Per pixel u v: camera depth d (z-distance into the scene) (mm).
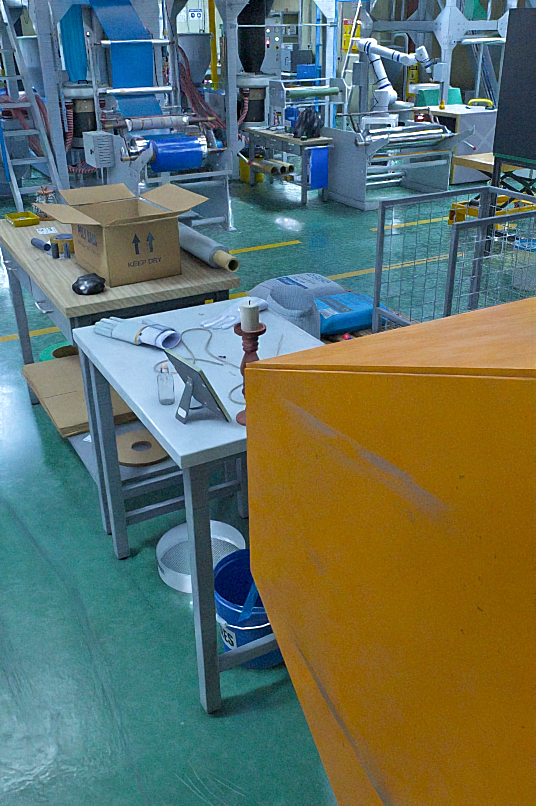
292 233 6577
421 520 540
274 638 2040
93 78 6511
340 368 597
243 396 1839
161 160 6040
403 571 577
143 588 2477
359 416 582
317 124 7362
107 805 1791
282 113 8209
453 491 499
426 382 497
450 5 8669
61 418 3043
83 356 2401
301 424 673
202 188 6951
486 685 516
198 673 1989
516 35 5108
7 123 7689
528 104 5155
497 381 438
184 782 1843
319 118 7348
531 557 446
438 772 600
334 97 8670
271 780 1846
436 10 18332
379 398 552
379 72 8553
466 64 19387
